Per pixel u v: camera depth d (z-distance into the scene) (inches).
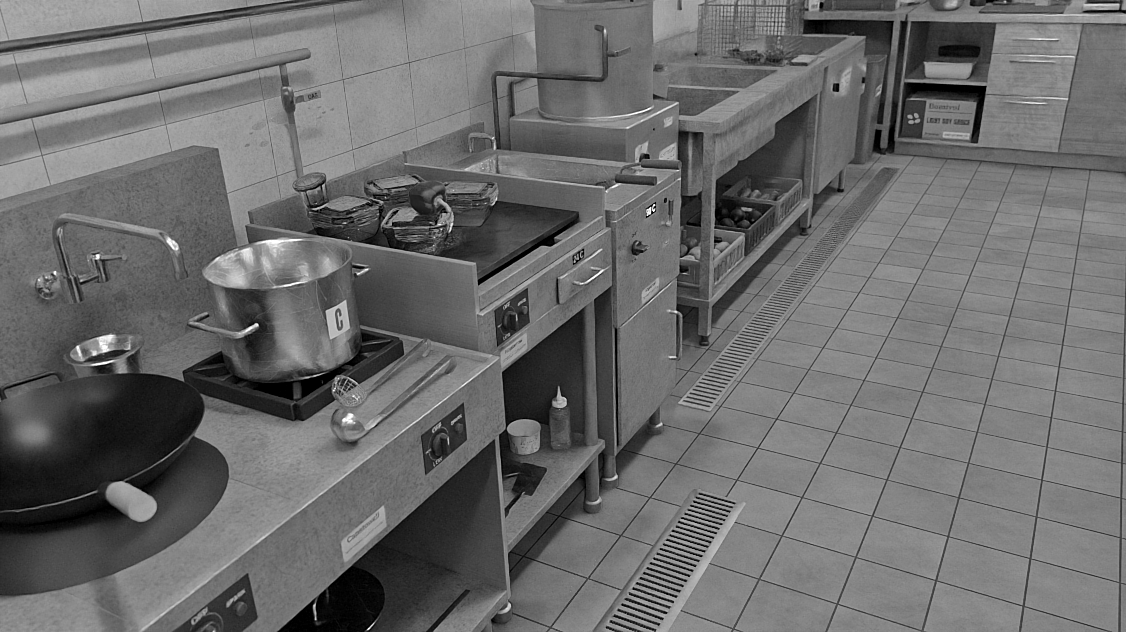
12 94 71.21
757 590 93.04
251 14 86.64
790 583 93.80
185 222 79.29
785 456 114.79
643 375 108.09
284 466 61.36
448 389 69.19
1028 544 98.07
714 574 95.44
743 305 157.26
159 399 62.52
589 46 114.93
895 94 262.52
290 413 66.44
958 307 153.10
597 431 106.06
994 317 149.06
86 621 48.72
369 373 72.23
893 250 178.16
